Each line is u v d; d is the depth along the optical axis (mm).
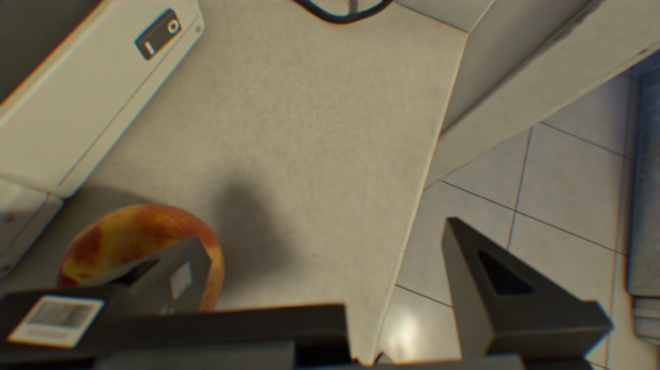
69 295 83
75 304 80
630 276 1202
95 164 200
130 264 110
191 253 122
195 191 212
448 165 512
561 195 1277
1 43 122
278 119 234
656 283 1109
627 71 1502
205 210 210
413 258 1132
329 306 75
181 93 230
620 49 250
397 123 246
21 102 140
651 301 1143
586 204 1280
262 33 252
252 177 220
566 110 1394
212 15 251
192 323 74
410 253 1135
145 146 216
